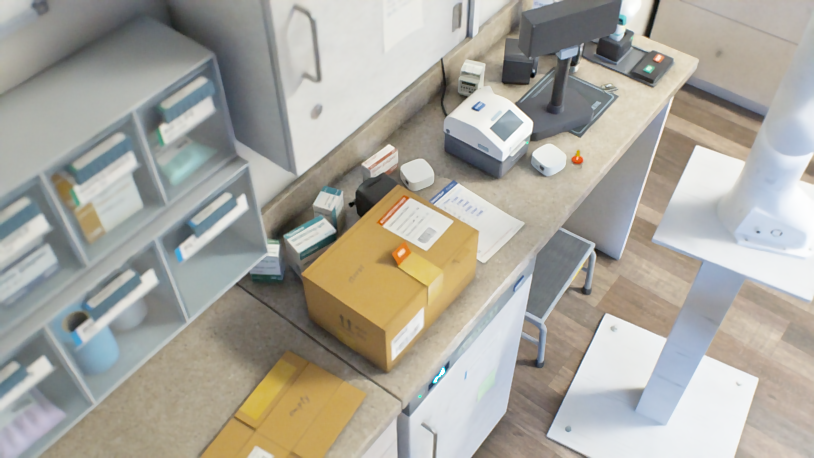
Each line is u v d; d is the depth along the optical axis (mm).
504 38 2245
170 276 1266
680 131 3305
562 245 2602
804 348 2622
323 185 1844
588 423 2444
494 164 1855
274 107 1223
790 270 1686
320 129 1303
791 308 2725
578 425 2440
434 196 1852
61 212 1054
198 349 1593
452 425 1958
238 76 1235
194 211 1238
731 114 3369
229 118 1236
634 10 2020
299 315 1643
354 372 1554
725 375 2546
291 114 1218
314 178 1798
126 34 1172
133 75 1110
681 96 3448
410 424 1666
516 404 2503
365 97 1367
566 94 2026
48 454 1452
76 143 1022
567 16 1729
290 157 1292
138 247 1175
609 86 2100
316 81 1178
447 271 1545
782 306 2731
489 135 1814
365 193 1741
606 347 2619
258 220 1391
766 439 2416
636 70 2114
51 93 1087
